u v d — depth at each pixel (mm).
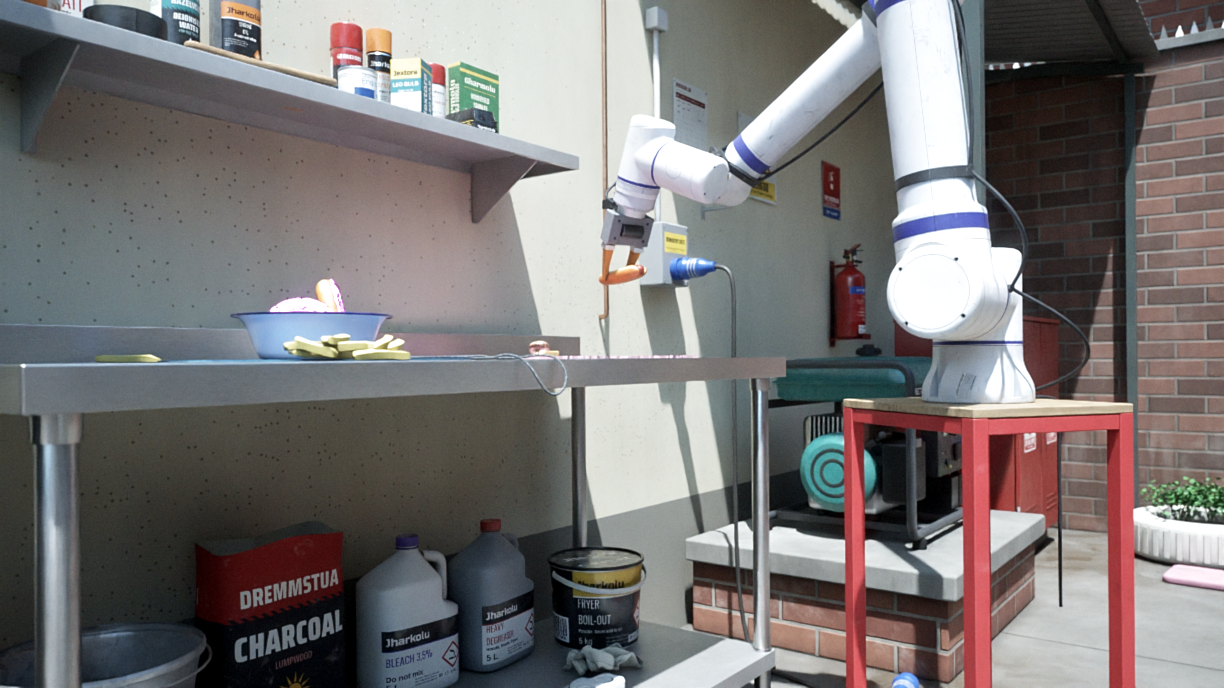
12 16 1147
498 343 2102
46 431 818
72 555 833
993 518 3099
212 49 1436
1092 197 4302
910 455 2559
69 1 1370
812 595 2570
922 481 2714
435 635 1733
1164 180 4119
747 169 1904
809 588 2575
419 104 1735
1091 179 4304
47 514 821
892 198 4456
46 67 1301
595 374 1429
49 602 821
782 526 2989
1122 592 1535
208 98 1590
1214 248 4003
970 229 1465
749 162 1895
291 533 1626
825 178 3779
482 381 1226
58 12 1190
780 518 2969
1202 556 3511
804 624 2585
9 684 1228
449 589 1876
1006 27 3931
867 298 4176
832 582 2502
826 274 3799
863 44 1726
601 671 1838
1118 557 1541
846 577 1792
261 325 1270
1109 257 4259
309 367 1008
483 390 1228
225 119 1619
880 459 2826
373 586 1689
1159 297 4134
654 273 2644
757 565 1960
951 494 2958
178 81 1492
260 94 1569
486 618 1833
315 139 1770
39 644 822
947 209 1466
